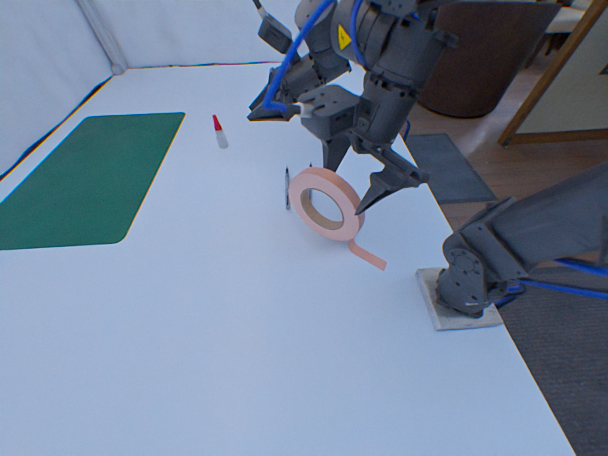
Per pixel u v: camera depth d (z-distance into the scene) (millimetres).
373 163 554
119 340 328
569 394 934
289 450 257
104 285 378
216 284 376
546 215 189
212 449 259
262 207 475
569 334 1066
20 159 698
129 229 447
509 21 1641
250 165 557
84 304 360
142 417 277
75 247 424
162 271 392
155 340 327
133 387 295
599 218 165
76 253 416
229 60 945
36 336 333
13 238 436
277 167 551
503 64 1845
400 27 215
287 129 650
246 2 822
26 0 628
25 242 430
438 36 207
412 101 248
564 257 214
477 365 303
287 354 314
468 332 327
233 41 897
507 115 2234
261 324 338
